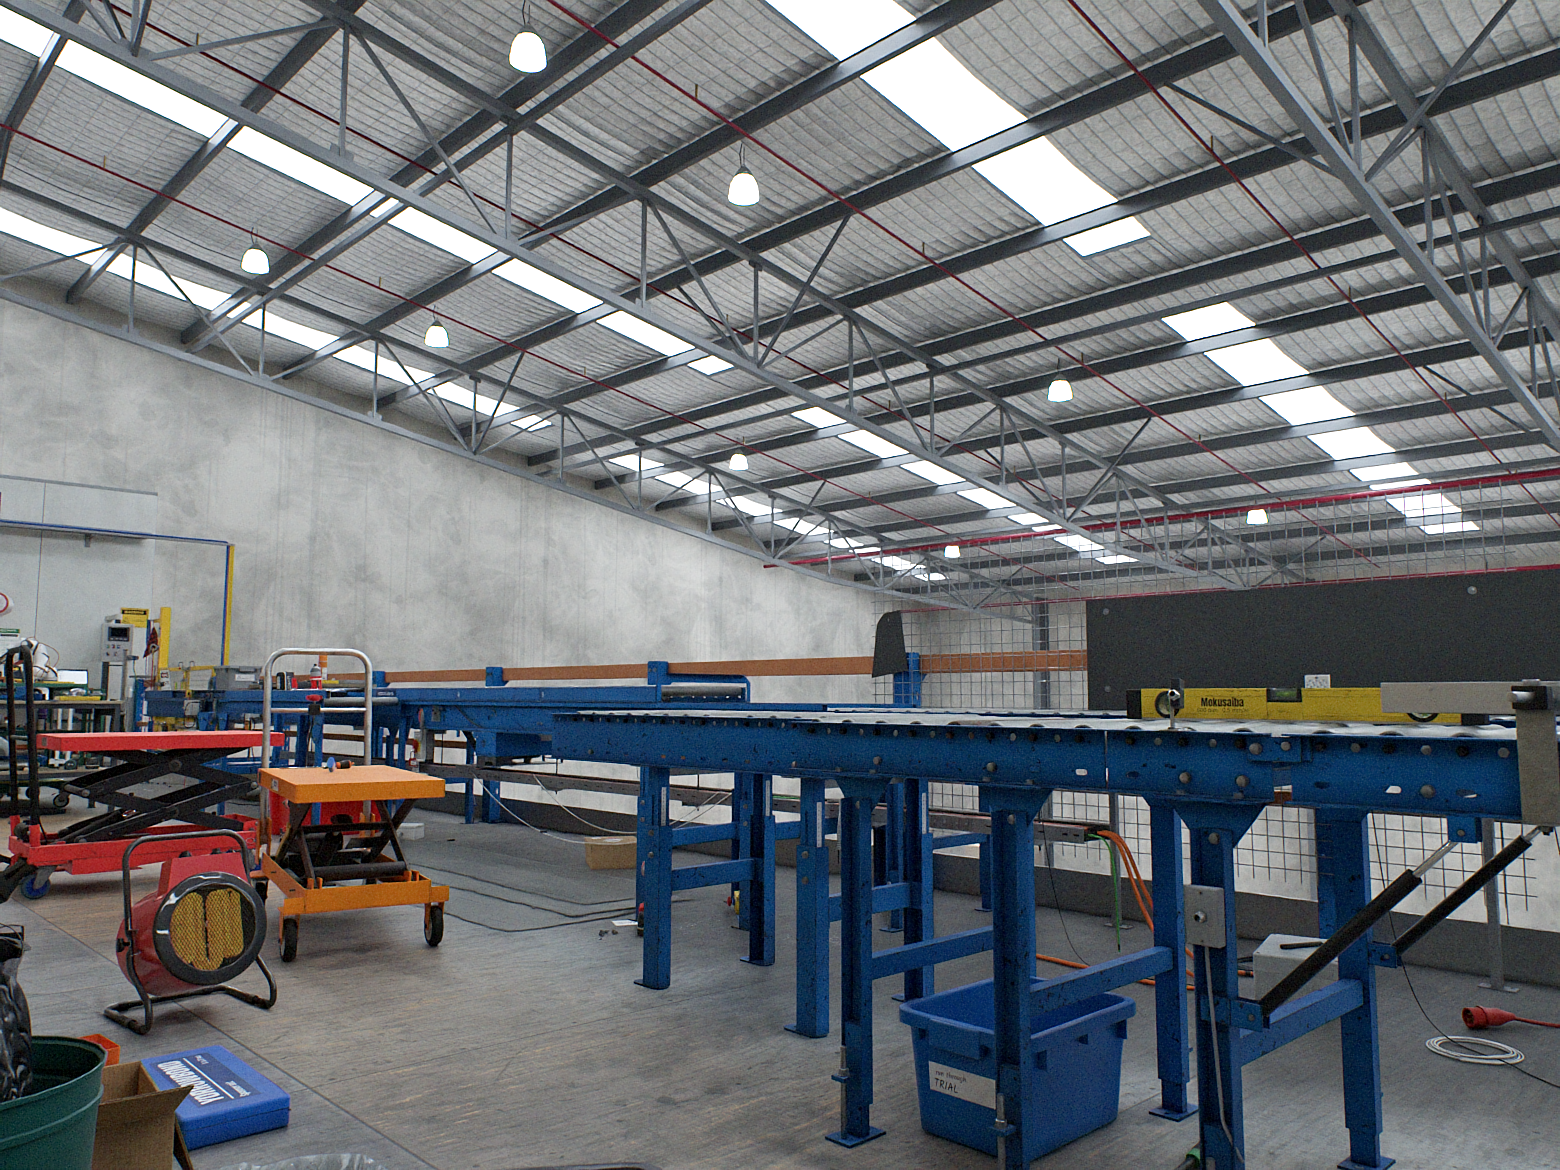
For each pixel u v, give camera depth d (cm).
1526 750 132.9
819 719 222.3
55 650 1168.9
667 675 496.4
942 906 431.0
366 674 451.0
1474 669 317.7
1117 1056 212.3
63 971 325.0
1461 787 140.3
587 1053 251.6
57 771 742.5
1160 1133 206.3
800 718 267.7
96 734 477.9
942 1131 203.2
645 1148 198.7
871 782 210.2
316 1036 263.6
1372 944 192.6
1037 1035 192.4
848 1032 206.5
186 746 475.7
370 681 450.9
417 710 654.6
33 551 1244.0
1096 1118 207.2
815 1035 262.9
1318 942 302.3
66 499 1269.4
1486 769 138.5
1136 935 379.2
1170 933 218.6
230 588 1078.0
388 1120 211.5
